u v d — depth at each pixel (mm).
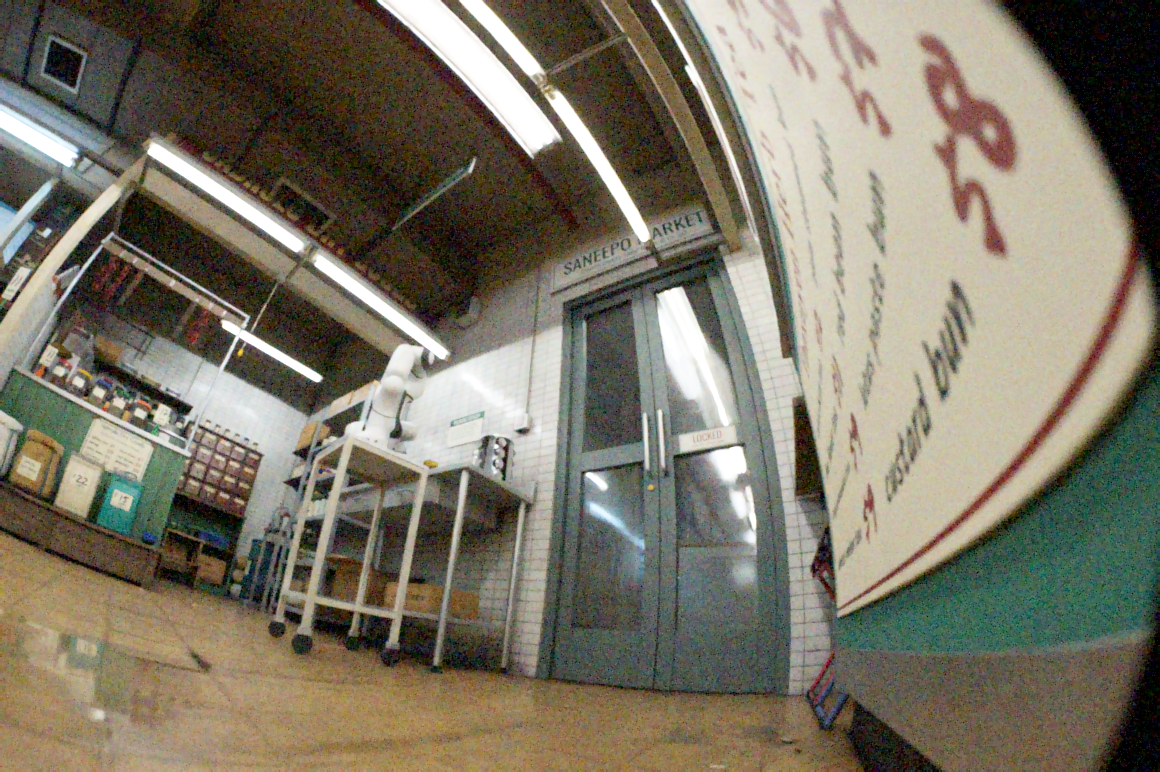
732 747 519
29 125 815
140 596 1220
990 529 85
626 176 2592
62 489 1300
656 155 2362
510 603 1811
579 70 1873
